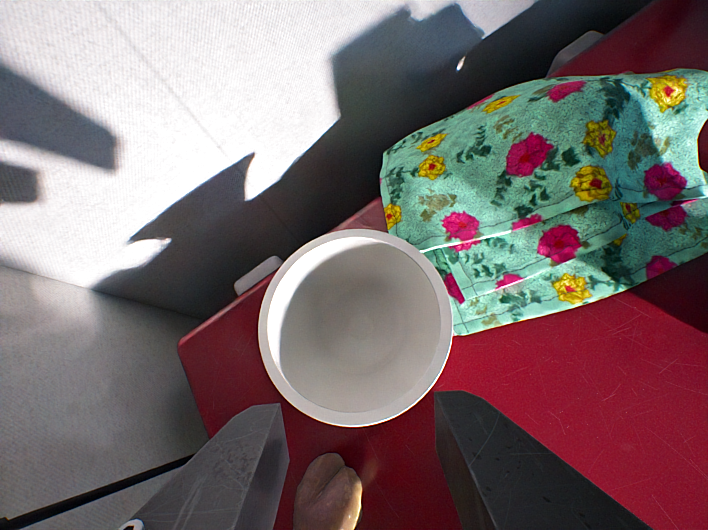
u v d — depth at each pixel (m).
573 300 0.197
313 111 0.283
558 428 0.180
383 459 0.194
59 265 0.252
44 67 0.160
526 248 0.213
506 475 0.066
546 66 0.468
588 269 0.201
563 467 0.067
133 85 0.189
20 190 0.196
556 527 0.055
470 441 0.077
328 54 0.248
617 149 0.191
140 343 0.302
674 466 0.163
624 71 0.243
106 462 0.201
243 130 0.257
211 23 0.188
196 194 0.278
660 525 0.155
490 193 0.225
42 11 0.145
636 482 0.164
